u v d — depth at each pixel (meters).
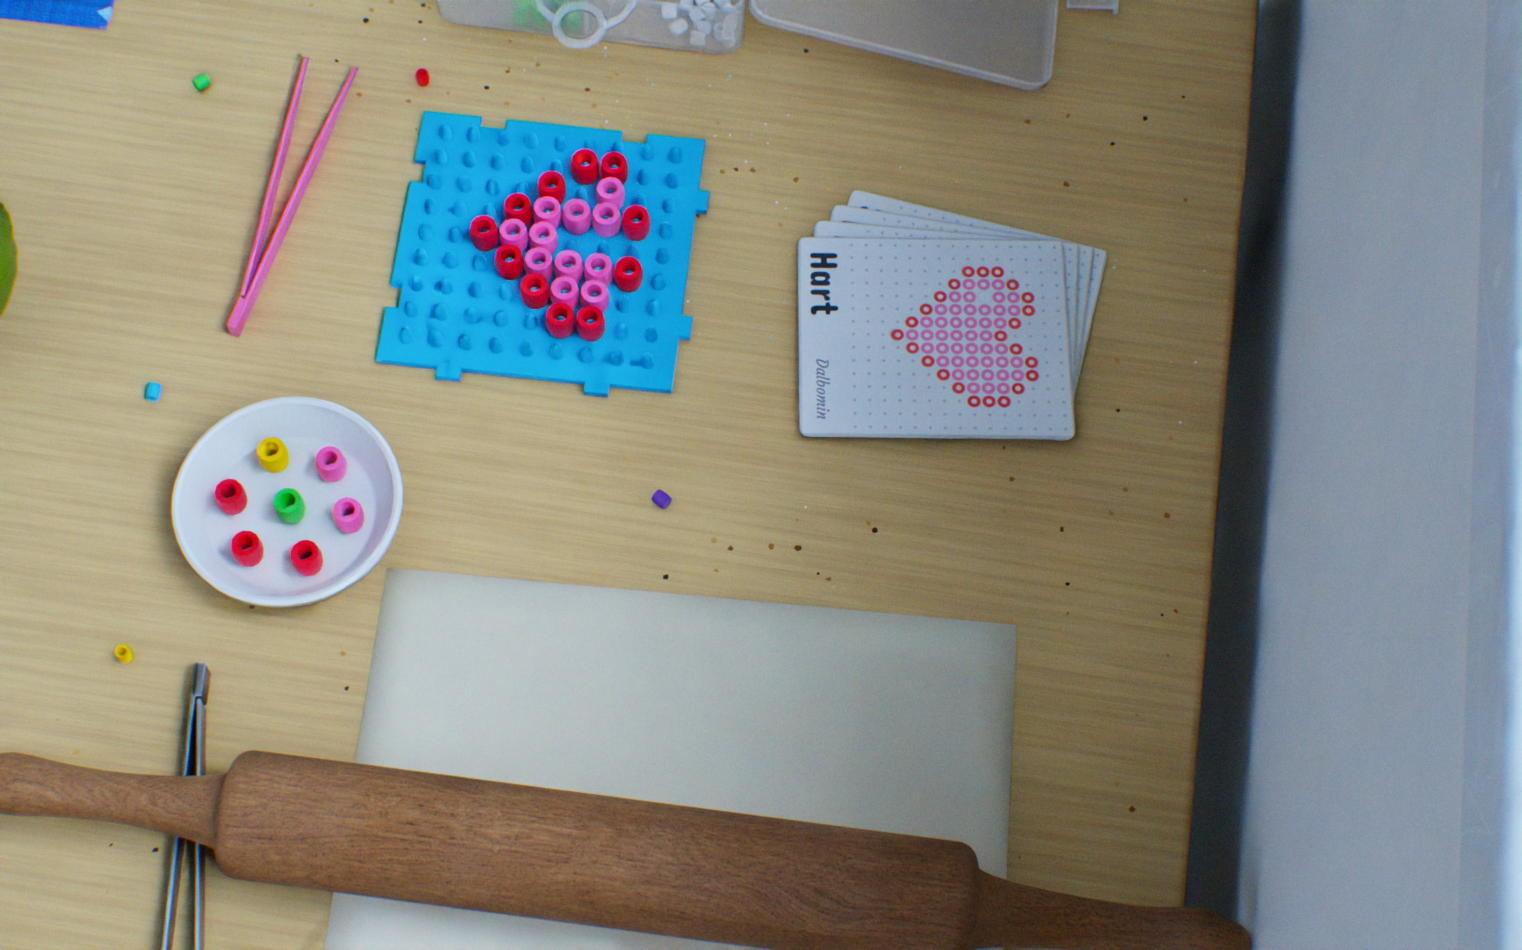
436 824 0.680
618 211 0.798
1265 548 0.771
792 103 0.832
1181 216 0.816
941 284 0.798
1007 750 0.733
